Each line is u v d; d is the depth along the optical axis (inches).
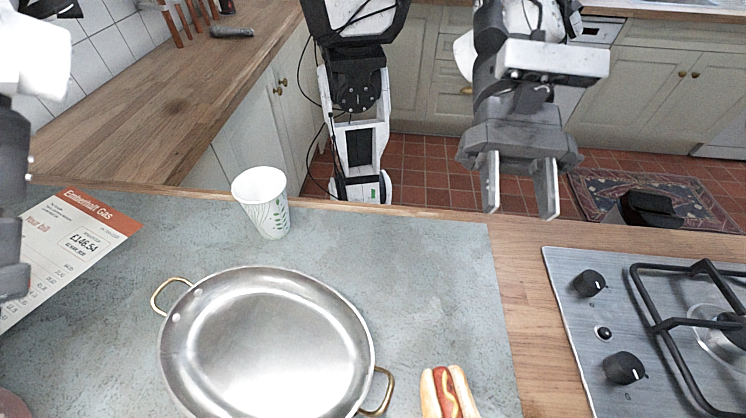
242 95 35.12
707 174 82.52
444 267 19.63
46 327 16.37
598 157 85.86
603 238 21.78
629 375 14.66
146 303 17.42
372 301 17.95
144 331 16.40
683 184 79.15
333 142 31.34
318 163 80.18
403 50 70.71
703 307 18.15
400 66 73.53
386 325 17.05
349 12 21.75
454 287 18.72
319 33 23.51
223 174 34.85
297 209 22.46
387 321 17.20
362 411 12.97
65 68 10.07
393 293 18.33
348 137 33.46
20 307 16.96
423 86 76.73
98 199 22.45
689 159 86.64
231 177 36.51
